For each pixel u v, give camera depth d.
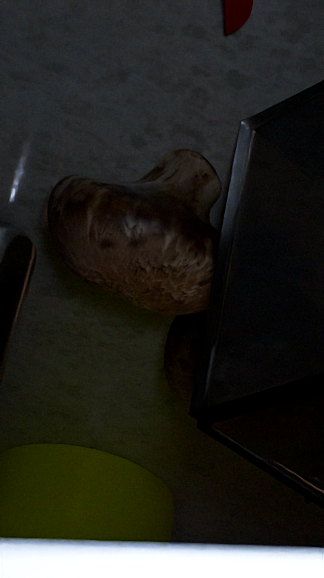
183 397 0.325
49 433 0.430
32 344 0.378
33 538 0.414
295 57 0.256
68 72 0.272
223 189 0.297
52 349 0.379
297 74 0.260
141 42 0.260
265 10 0.246
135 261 0.268
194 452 0.422
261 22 0.249
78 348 0.375
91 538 0.415
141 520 0.429
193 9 0.250
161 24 0.255
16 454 0.439
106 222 0.265
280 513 0.453
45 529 0.415
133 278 0.272
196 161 0.278
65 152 0.296
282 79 0.262
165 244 0.266
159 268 0.270
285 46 0.254
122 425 0.414
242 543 0.484
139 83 0.271
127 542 0.422
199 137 0.283
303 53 0.255
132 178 0.300
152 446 0.424
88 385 0.394
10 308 0.312
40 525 0.416
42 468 0.429
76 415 0.414
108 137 0.288
